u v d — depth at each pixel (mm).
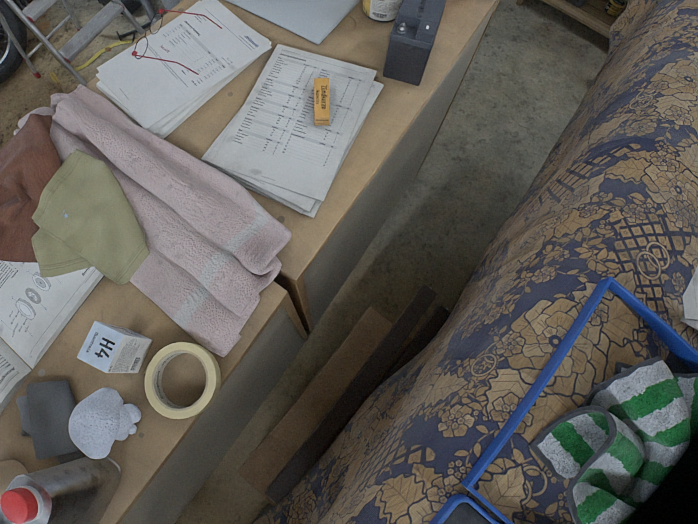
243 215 645
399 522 310
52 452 493
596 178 492
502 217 1758
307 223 646
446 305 1609
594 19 2108
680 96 484
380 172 779
